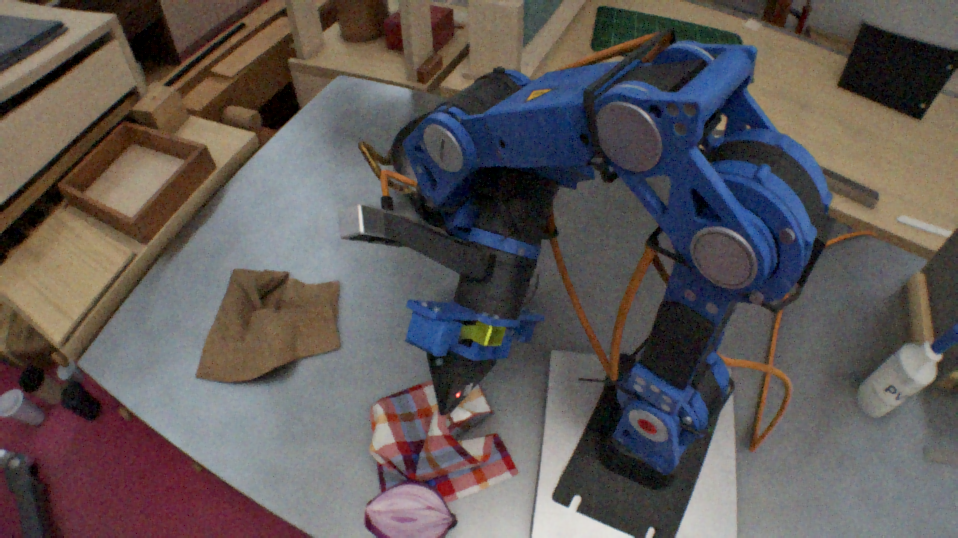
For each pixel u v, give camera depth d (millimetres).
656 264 373
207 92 1118
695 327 302
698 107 206
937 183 827
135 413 537
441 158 366
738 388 558
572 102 265
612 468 483
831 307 621
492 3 834
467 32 1097
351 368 583
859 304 622
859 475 478
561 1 1084
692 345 314
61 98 668
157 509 1245
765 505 472
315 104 891
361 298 641
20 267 631
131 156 792
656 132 229
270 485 497
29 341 1432
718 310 285
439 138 353
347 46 1074
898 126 941
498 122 314
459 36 1086
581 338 605
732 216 227
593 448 505
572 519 470
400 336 608
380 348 599
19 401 1286
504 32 870
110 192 738
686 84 223
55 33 668
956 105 1014
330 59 1043
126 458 1332
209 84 1140
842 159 857
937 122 962
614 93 234
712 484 483
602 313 625
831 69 1071
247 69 1169
